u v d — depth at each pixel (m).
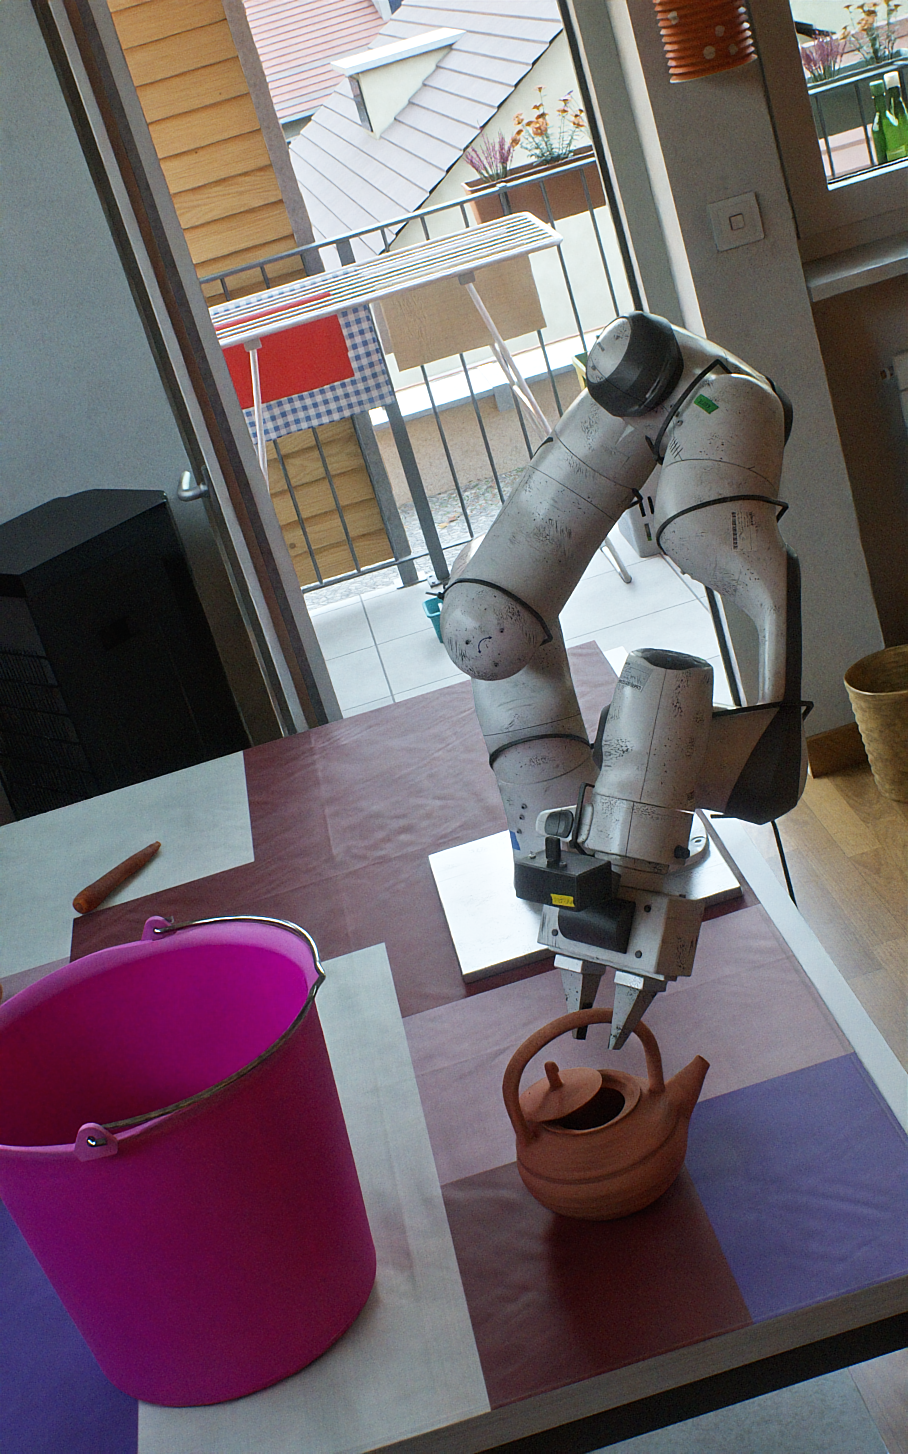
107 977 1.827
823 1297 1.600
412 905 2.397
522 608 2.103
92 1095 1.835
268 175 5.503
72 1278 1.642
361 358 5.487
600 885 1.667
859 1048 1.896
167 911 2.564
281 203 5.535
